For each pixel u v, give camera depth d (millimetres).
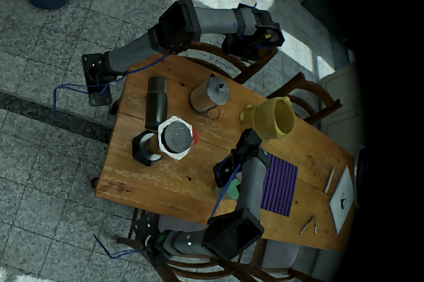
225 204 904
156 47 648
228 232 490
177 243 677
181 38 566
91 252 1632
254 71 1036
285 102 756
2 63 1794
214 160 927
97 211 1667
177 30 594
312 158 925
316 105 1771
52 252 1633
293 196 902
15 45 1812
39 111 1750
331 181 907
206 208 903
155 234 855
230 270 958
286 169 917
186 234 664
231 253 501
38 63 1793
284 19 1893
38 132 1732
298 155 927
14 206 1672
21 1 1862
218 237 503
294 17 1905
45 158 1711
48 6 1805
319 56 1850
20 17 1843
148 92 955
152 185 916
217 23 522
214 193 910
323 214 884
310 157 926
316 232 869
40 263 1623
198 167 924
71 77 1780
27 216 1664
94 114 1748
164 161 927
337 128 1429
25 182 1692
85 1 1862
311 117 1093
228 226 490
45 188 1687
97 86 952
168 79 968
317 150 930
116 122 946
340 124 1394
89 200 1676
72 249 1635
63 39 1817
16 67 1790
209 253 553
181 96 959
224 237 503
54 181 1692
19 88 1770
